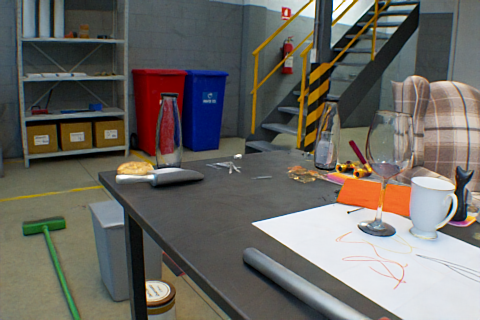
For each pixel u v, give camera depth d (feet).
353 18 20.770
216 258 1.827
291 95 14.544
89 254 6.451
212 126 14.661
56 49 12.375
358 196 2.812
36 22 11.745
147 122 13.176
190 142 14.591
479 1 12.096
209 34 15.768
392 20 22.345
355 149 3.307
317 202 2.667
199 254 1.856
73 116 11.849
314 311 1.436
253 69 16.940
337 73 20.984
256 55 13.123
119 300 5.180
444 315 1.387
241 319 1.415
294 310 1.441
